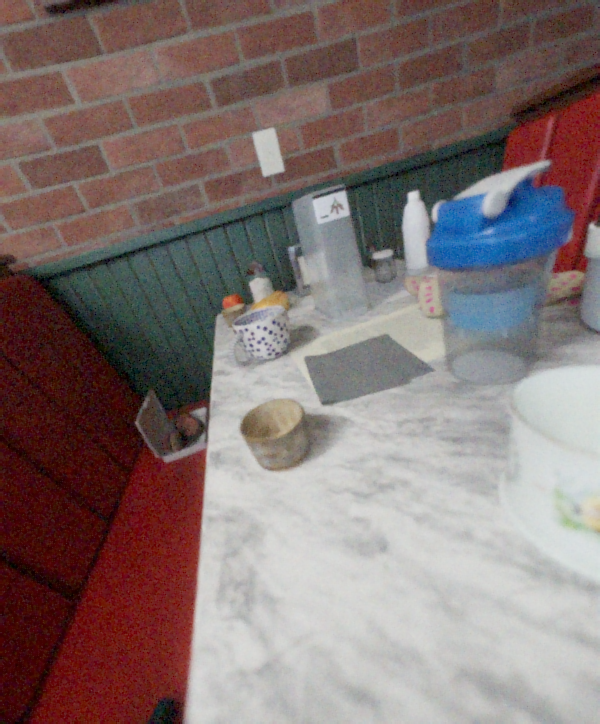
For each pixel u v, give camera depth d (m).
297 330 0.648
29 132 0.783
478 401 0.304
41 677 0.454
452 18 0.877
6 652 0.421
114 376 0.984
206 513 0.271
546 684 0.136
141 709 0.390
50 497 0.576
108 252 0.892
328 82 0.872
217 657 0.175
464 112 0.979
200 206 0.927
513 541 0.186
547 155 0.890
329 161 0.952
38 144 0.795
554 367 0.319
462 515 0.208
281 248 0.924
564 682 0.136
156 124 0.828
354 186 0.985
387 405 0.339
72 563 0.554
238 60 0.811
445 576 0.179
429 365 0.386
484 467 0.236
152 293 0.985
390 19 0.848
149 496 0.732
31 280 0.835
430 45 0.892
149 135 0.832
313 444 0.315
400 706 0.141
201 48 0.787
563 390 0.195
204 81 0.815
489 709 0.134
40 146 0.797
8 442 0.571
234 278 1.022
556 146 0.851
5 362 0.630
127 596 0.523
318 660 0.162
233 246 0.981
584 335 0.356
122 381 1.015
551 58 0.973
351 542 0.212
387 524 0.217
